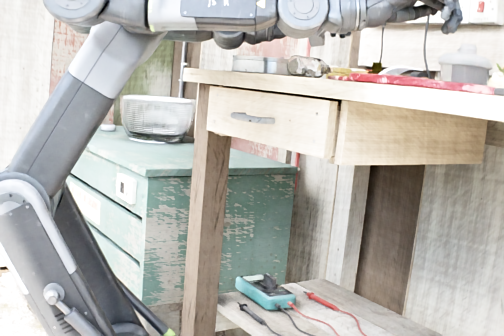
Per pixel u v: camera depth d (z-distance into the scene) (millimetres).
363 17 773
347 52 1707
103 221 1751
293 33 794
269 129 1098
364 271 1662
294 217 1924
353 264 1653
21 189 858
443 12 770
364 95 874
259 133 1125
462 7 1299
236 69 1289
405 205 1535
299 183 1901
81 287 902
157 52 2578
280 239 1748
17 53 2242
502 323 1279
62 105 888
